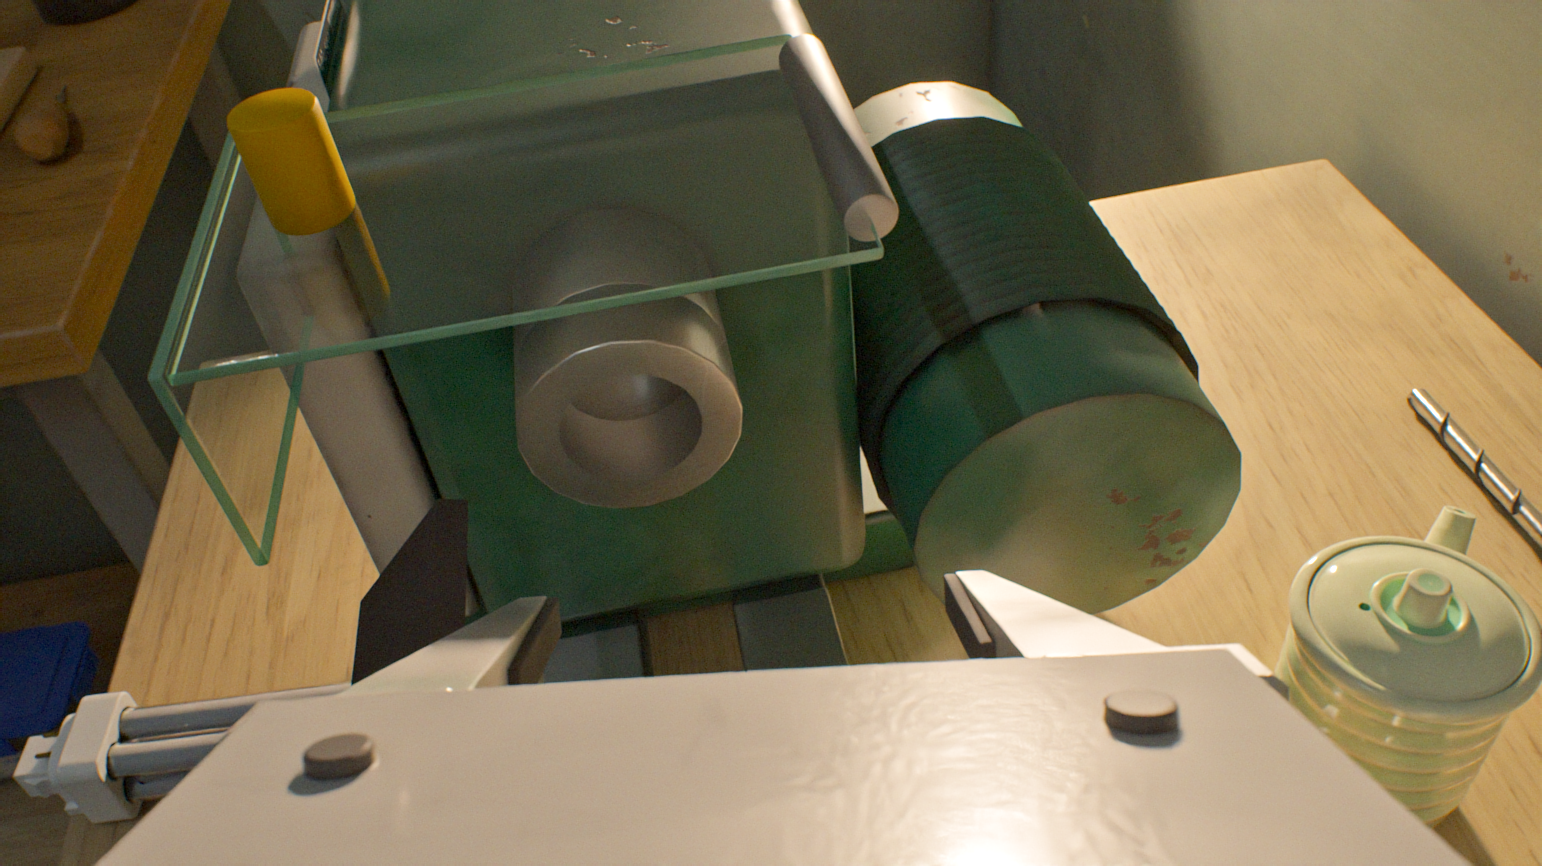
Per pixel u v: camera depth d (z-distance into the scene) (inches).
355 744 4.13
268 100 8.59
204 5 39.32
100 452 30.58
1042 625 6.26
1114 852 3.27
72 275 27.66
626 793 3.78
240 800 3.93
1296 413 20.24
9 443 55.63
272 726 4.52
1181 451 12.40
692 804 3.68
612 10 11.92
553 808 3.72
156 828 3.78
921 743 4.00
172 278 51.30
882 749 3.97
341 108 11.08
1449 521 14.45
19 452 56.05
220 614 19.59
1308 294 22.43
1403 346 21.14
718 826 3.54
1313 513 18.64
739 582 14.57
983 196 14.19
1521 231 21.49
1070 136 42.60
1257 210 24.50
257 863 3.52
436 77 11.25
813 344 12.28
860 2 47.82
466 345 11.63
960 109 16.12
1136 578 13.70
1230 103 30.92
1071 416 11.83
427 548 9.63
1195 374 13.70
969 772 3.78
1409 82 23.76
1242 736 3.91
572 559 13.84
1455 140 22.75
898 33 48.92
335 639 18.93
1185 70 33.04
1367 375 20.71
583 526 13.51
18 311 26.81
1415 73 23.53
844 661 14.01
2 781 50.32
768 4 11.63
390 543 13.51
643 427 10.90
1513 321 22.11
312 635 19.04
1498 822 14.85
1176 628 17.37
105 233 29.20
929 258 13.77
